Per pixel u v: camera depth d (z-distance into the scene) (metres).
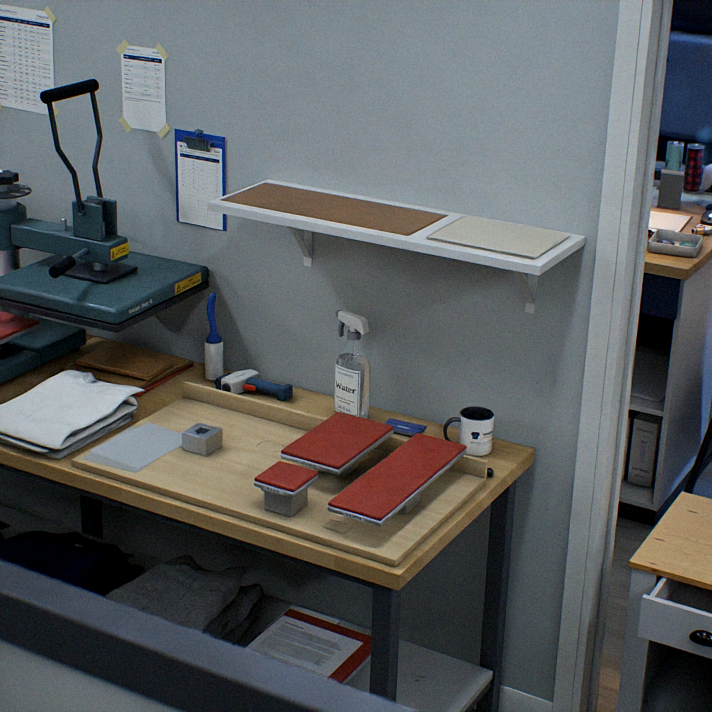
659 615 3.225
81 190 3.888
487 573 3.481
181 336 3.868
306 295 3.617
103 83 3.737
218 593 3.575
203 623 3.468
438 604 3.706
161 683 0.886
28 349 3.751
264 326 3.715
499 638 3.538
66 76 3.793
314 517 2.995
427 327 3.465
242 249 3.674
